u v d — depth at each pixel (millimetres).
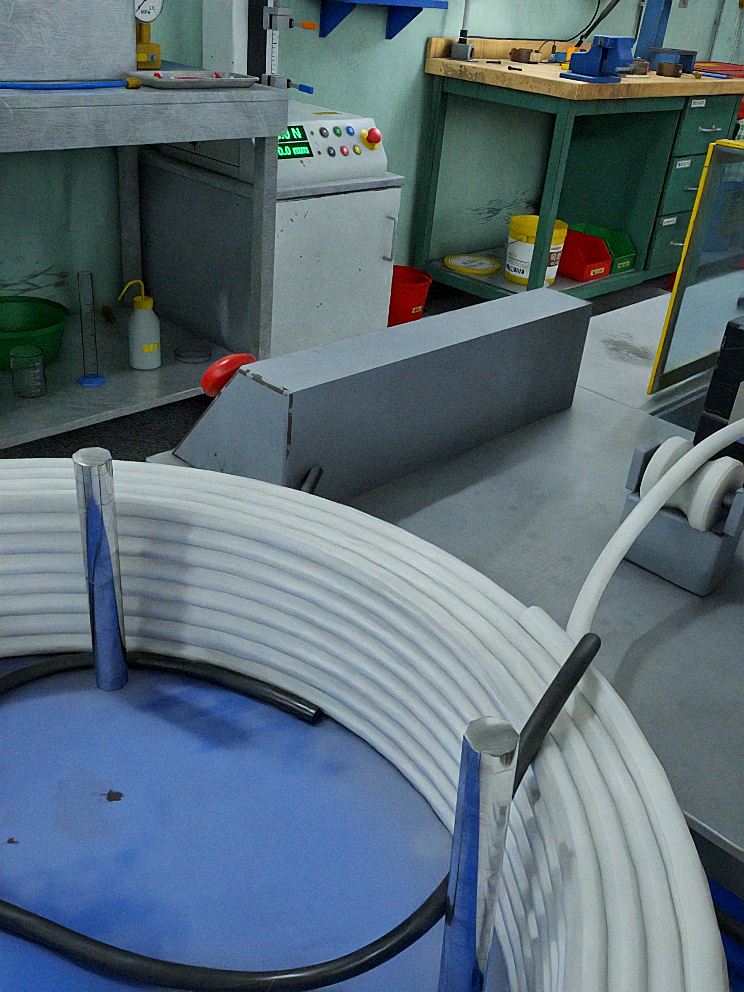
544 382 698
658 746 415
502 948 294
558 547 555
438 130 3137
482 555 540
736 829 378
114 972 281
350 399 545
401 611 334
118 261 2549
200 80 1835
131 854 318
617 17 3706
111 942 290
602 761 267
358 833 334
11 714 370
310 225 2296
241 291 2301
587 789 256
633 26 3808
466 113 3305
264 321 2202
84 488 332
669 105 3176
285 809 341
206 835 328
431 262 3385
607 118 3454
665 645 481
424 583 334
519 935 277
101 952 278
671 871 233
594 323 934
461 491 605
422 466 627
